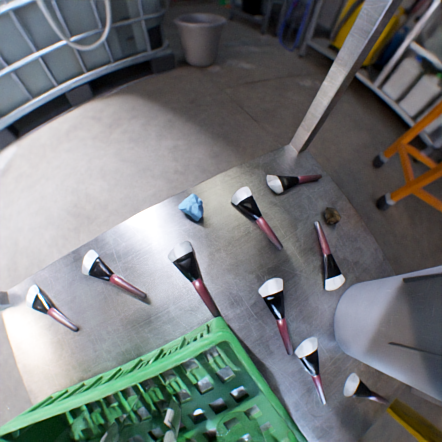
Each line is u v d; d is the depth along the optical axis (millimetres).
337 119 889
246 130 785
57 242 566
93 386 203
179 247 328
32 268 523
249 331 298
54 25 414
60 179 654
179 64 986
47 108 821
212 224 362
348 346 256
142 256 332
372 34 158
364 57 199
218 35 777
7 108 574
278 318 295
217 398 244
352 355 255
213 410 239
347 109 946
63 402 148
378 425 385
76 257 321
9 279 496
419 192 507
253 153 740
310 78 1039
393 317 177
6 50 402
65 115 793
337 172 745
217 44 835
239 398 253
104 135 741
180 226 356
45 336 260
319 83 1027
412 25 682
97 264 307
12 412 330
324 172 426
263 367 276
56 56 548
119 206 628
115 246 335
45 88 632
